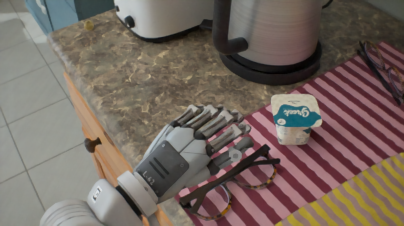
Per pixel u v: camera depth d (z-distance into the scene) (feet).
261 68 1.995
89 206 1.046
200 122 1.106
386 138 1.742
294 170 1.628
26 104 6.235
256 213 1.486
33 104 6.232
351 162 1.650
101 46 2.287
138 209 1.029
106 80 2.064
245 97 1.956
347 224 1.427
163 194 1.043
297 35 1.856
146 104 1.929
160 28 2.196
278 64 1.960
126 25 2.250
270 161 1.600
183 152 1.049
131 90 2.004
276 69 1.981
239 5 1.868
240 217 1.475
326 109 1.884
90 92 2.005
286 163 1.656
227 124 1.116
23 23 8.055
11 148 5.560
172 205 1.530
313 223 1.437
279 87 2.006
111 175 2.580
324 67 2.122
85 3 4.163
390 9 2.531
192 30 2.322
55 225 0.940
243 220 1.466
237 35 1.973
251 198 1.535
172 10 2.149
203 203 1.523
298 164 1.650
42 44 7.454
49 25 6.154
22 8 8.531
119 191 1.032
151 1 2.066
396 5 2.475
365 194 1.520
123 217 0.975
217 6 1.657
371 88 1.991
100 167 3.041
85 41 2.330
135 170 1.083
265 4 1.757
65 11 4.638
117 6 2.339
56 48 2.310
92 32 2.398
